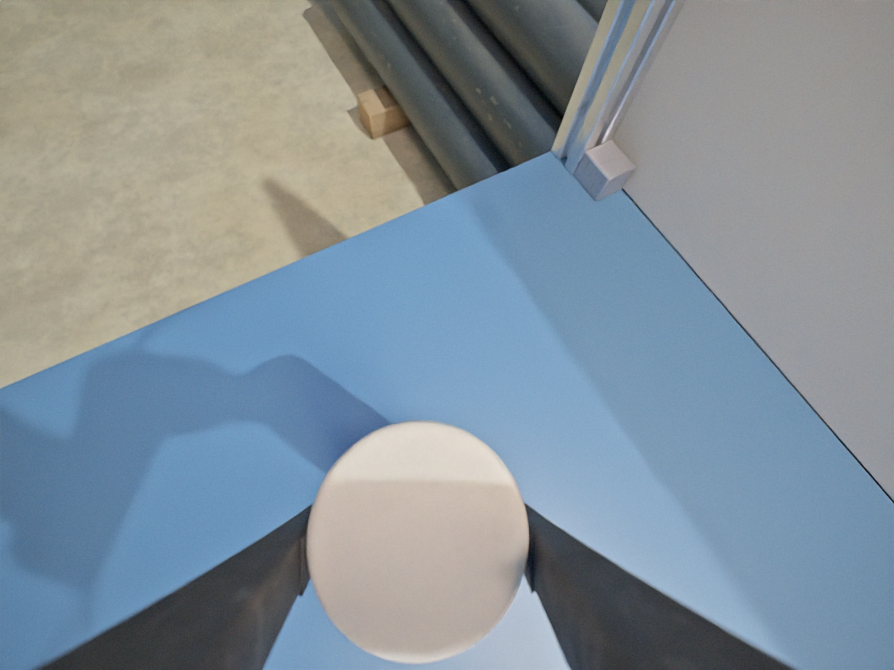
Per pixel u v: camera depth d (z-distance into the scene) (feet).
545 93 3.160
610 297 1.406
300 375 1.249
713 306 1.416
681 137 1.284
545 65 3.017
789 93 0.999
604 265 1.450
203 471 1.138
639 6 1.076
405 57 4.043
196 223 4.202
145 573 1.046
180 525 1.088
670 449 1.233
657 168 1.406
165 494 1.112
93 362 1.227
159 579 1.043
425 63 4.005
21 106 4.608
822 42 0.908
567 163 1.572
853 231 1.010
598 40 1.224
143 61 4.955
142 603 1.023
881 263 0.991
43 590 1.021
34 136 4.472
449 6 3.609
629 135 1.445
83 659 0.228
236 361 1.253
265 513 1.110
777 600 1.106
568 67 2.894
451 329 1.331
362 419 1.213
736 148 1.159
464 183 3.737
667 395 1.293
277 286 1.350
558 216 1.514
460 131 3.738
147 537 1.074
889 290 1.001
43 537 1.061
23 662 0.969
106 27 5.123
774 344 1.322
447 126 3.786
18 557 1.042
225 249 4.115
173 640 0.244
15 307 3.779
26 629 0.991
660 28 1.143
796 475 1.227
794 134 1.027
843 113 0.930
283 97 4.878
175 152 4.504
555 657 1.032
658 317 1.389
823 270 1.106
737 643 0.248
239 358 1.257
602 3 3.122
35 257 3.967
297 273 1.371
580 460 1.207
